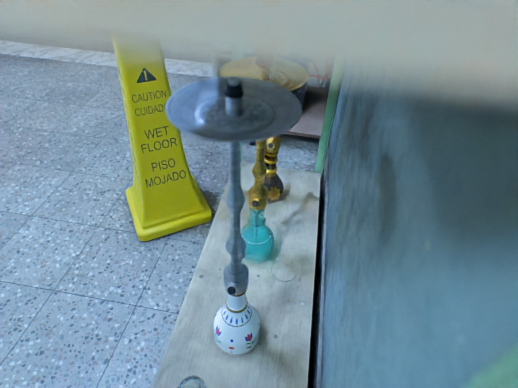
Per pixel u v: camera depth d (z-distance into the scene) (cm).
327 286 107.1
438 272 32.1
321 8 5.1
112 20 5.7
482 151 27.4
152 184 127.5
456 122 32.8
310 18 5.2
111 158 175.2
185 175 131.6
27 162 170.3
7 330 108.3
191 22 5.5
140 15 5.6
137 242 135.8
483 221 25.8
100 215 145.8
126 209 149.0
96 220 143.6
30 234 136.8
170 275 125.2
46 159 172.6
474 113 29.6
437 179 35.3
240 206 63.4
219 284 111.9
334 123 165.4
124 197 154.4
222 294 109.2
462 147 30.9
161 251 133.1
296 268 117.7
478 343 24.4
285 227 131.4
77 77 242.7
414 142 44.2
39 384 97.3
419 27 5.0
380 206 56.7
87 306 115.0
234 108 50.3
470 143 29.5
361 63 5.5
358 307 61.9
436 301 31.6
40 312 112.9
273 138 123.1
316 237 128.3
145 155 119.7
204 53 5.8
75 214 145.7
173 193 133.6
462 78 5.4
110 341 106.7
